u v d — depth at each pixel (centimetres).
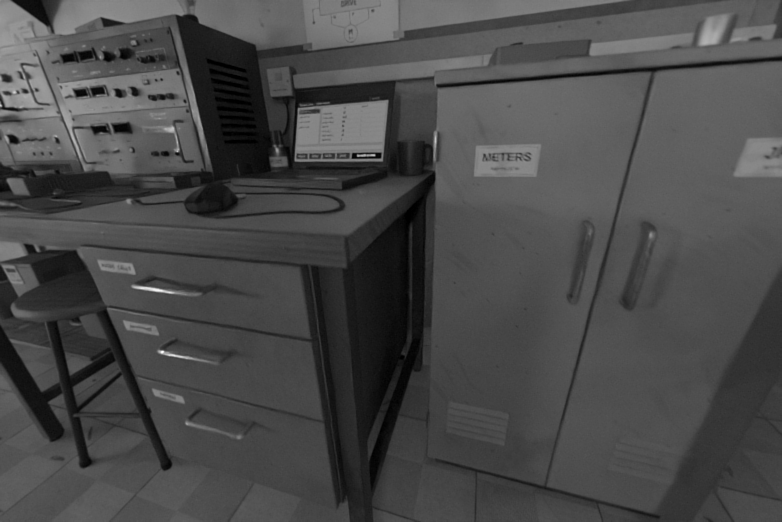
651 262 51.4
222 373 56.3
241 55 96.5
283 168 103.9
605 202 50.1
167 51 79.6
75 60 88.7
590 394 63.9
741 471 87.0
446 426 79.0
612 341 58.3
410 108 96.1
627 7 73.9
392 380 124.1
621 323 56.6
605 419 65.0
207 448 68.6
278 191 68.9
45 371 136.2
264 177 77.2
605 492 72.3
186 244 42.5
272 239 37.9
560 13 77.7
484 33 83.7
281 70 98.4
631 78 43.4
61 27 121.3
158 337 57.8
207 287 46.4
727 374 54.7
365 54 94.0
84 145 100.4
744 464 88.8
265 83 106.3
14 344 155.9
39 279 132.3
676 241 49.3
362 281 65.2
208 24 104.2
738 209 45.5
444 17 84.9
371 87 84.7
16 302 75.6
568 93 46.1
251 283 45.6
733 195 45.1
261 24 99.3
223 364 55.1
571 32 78.5
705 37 44.4
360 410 55.3
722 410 57.3
